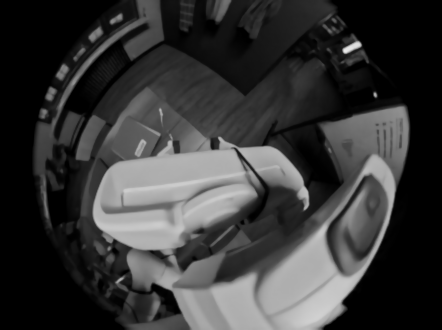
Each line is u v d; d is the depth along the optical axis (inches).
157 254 12.15
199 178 3.17
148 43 33.48
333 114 20.44
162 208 1.98
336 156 31.58
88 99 22.63
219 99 54.28
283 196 3.06
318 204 78.04
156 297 4.73
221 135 54.75
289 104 66.47
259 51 27.61
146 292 4.38
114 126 18.21
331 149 31.43
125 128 18.28
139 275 5.84
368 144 13.73
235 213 2.75
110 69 24.37
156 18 17.62
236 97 56.53
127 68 37.60
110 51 14.73
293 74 70.24
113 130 18.18
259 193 2.99
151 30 24.84
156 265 8.39
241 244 28.06
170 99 48.18
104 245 10.96
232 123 56.05
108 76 26.70
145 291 4.42
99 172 16.27
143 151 19.67
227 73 49.12
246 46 28.31
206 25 23.87
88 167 34.33
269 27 15.70
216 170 3.54
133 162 3.15
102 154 17.33
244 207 2.97
